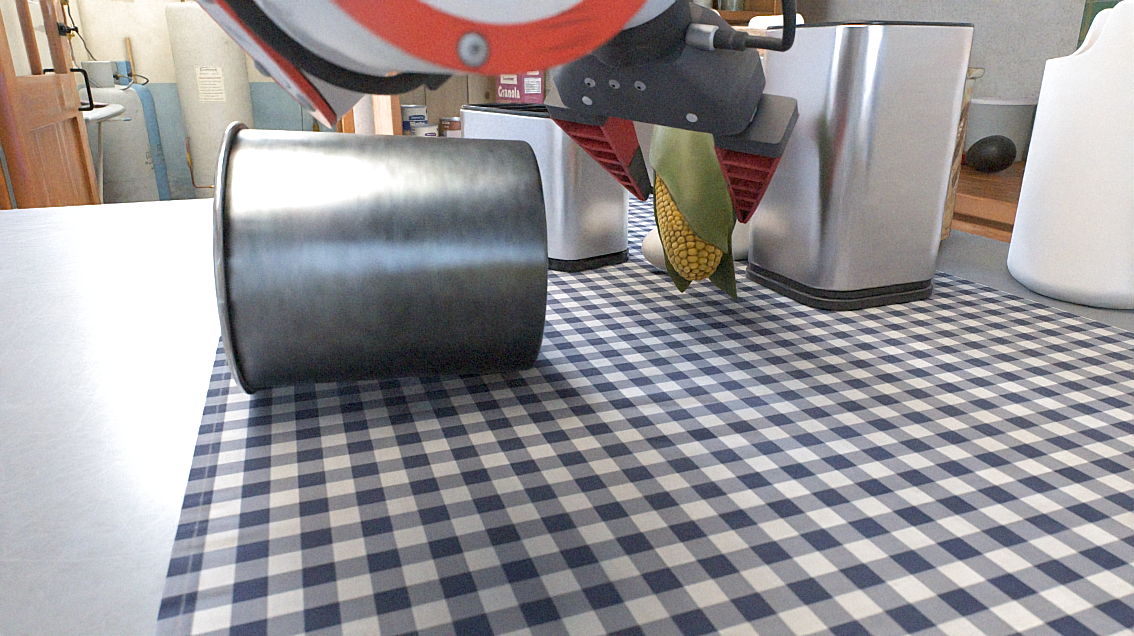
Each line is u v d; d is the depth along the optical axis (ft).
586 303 1.797
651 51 1.134
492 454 1.106
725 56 1.175
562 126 1.488
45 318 1.698
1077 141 1.700
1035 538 0.912
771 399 1.287
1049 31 5.099
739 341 1.554
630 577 0.843
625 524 0.939
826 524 0.940
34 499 0.997
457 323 1.176
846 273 1.709
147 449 1.125
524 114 2.038
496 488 1.018
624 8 0.452
